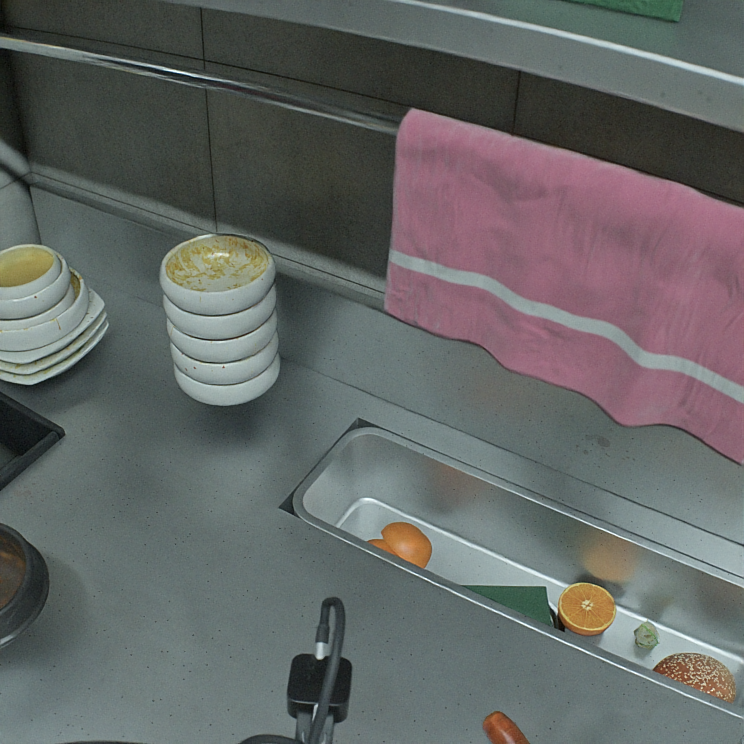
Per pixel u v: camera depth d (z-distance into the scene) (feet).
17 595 2.292
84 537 2.947
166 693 2.484
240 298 2.989
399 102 2.806
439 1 1.459
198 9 3.001
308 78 2.939
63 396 3.532
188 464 3.257
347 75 2.848
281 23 2.856
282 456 3.313
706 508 3.000
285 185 3.291
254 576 2.859
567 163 1.540
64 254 4.253
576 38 1.345
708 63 1.282
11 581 2.534
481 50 1.448
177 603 2.753
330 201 3.220
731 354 1.563
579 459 3.200
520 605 3.112
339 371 3.635
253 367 3.222
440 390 3.383
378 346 3.425
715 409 1.650
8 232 4.152
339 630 1.800
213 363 3.356
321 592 2.819
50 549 2.893
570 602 3.142
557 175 1.545
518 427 3.274
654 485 3.073
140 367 3.701
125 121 3.555
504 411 3.265
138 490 3.139
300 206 3.314
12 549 2.533
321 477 3.267
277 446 3.355
